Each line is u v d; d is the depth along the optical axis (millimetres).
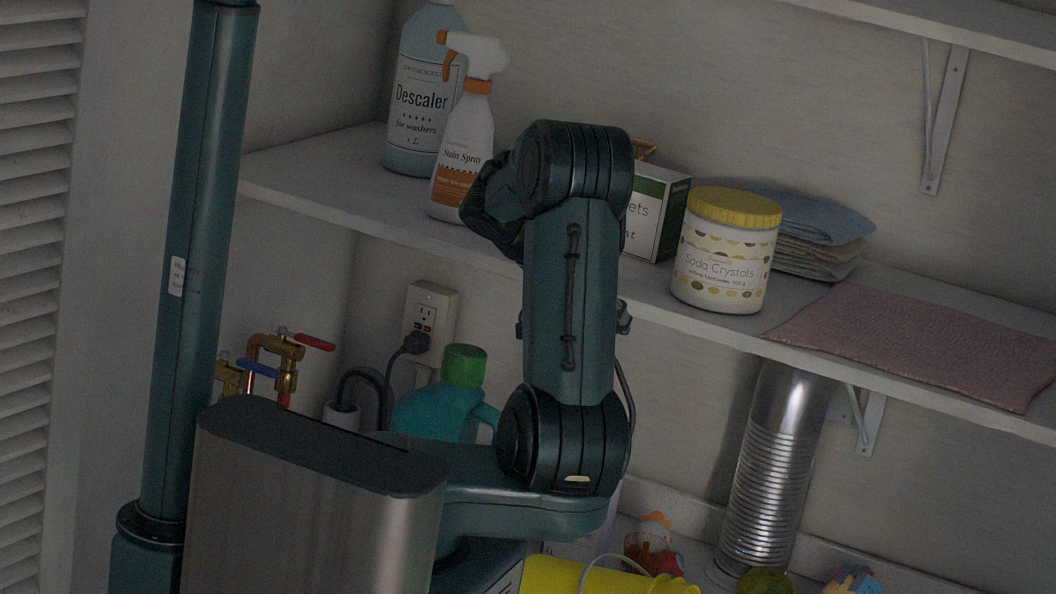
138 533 1409
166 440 1393
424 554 1307
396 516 1265
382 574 1279
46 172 1700
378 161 2347
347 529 1279
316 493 1283
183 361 1372
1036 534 2275
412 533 1277
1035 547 2280
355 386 2697
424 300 2569
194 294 1355
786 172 2325
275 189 2132
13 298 1691
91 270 1781
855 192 2289
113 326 2108
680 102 2370
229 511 1319
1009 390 1855
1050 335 2105
